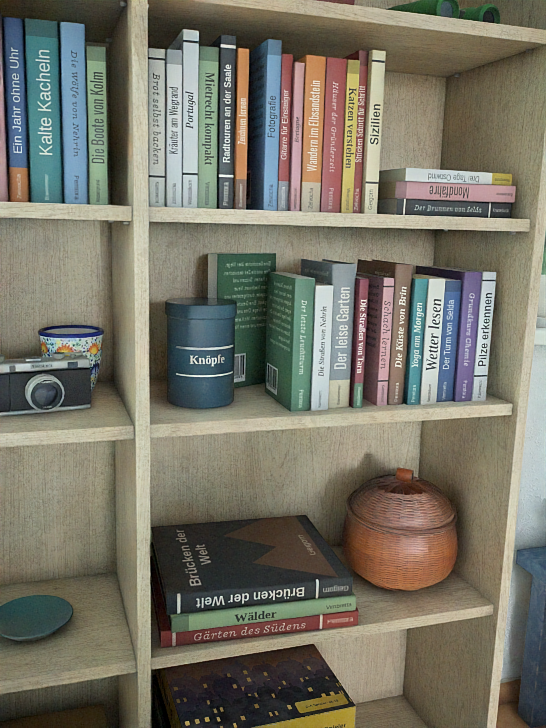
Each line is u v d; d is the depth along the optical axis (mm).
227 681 1177
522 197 1080
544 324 1457
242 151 940
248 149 1023
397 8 1078
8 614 1094
